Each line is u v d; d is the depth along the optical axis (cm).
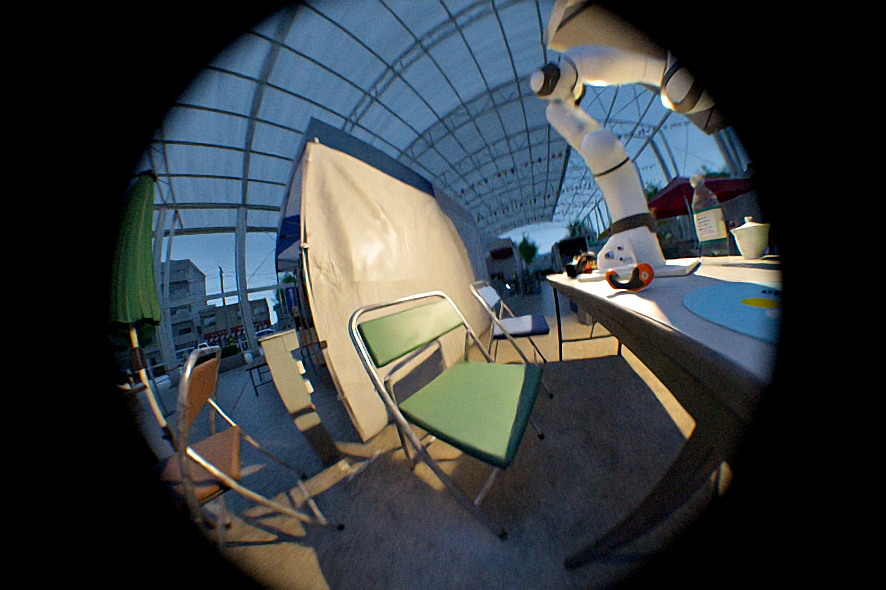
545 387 75.5
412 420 36.9
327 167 66.8
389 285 103.7
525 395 35.1
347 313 77.6
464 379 51.2
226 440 16.6
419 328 50.8
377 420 78.6
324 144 63.9
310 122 51.8
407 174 138.1
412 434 30.7
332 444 56.2
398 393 95.2
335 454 55.1
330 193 69.9
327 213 70.8
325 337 66.4
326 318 68.3
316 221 65.9
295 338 56.4
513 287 559.4
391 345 41.6
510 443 22.9
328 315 69.3
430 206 163.2
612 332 16.8
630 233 23.6
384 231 104.4
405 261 118.9
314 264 64.5
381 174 106.3
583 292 25.3
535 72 17.3
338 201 74.3
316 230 65.7
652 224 19.1
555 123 28.0
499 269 856.3
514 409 31.6
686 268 10.7
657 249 19.5
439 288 155.6
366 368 35.1
